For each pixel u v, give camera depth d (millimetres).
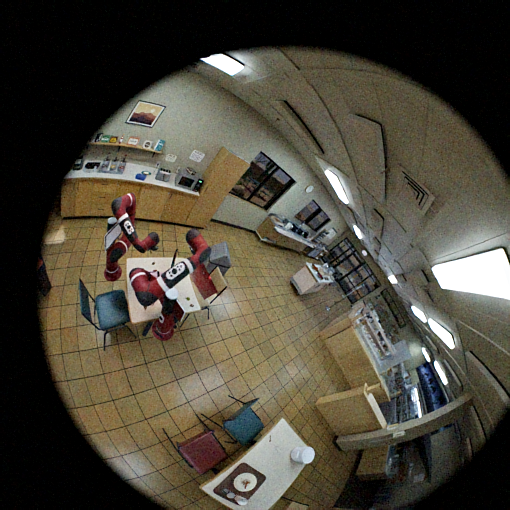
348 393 2361
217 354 1965
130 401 716
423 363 6611
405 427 1399
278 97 704
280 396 2242
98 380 509
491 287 331
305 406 2429
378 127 439
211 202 2612
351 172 1659
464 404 761
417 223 1132
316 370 3336
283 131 1911
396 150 562
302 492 929
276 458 879
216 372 1783
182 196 2066
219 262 2128
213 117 1188
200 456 657
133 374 933
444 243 840
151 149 1007
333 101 456
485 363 496
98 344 708
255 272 3868
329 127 908
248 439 1095
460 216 451
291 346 3241
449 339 1496
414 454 1790
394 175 870
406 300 5328
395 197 1185
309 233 6706
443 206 555
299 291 4643
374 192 1399
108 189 807
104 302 763
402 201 1111
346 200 3277
